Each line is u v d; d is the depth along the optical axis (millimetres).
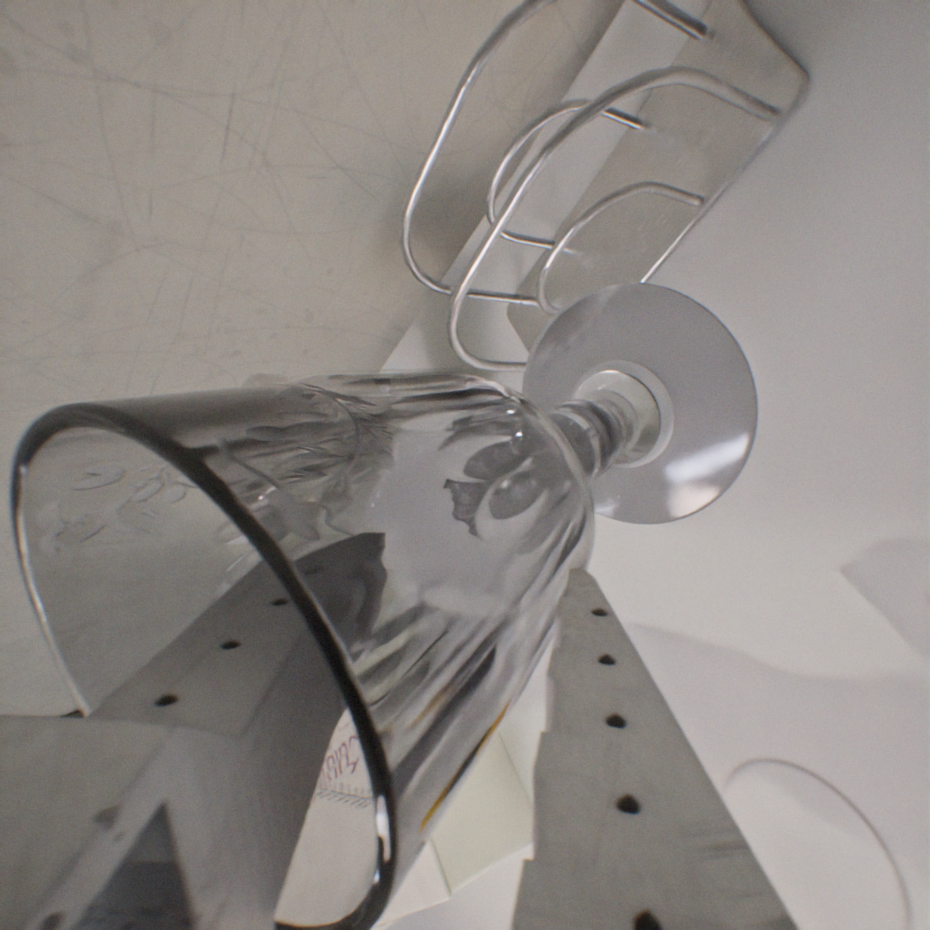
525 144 391
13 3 262
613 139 300
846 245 234
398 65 320
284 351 471
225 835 62
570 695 71
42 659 823
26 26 267
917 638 230
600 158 306
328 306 446
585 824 56
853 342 235
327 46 301
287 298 425
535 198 337
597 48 303
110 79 285
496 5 316
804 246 244
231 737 62
